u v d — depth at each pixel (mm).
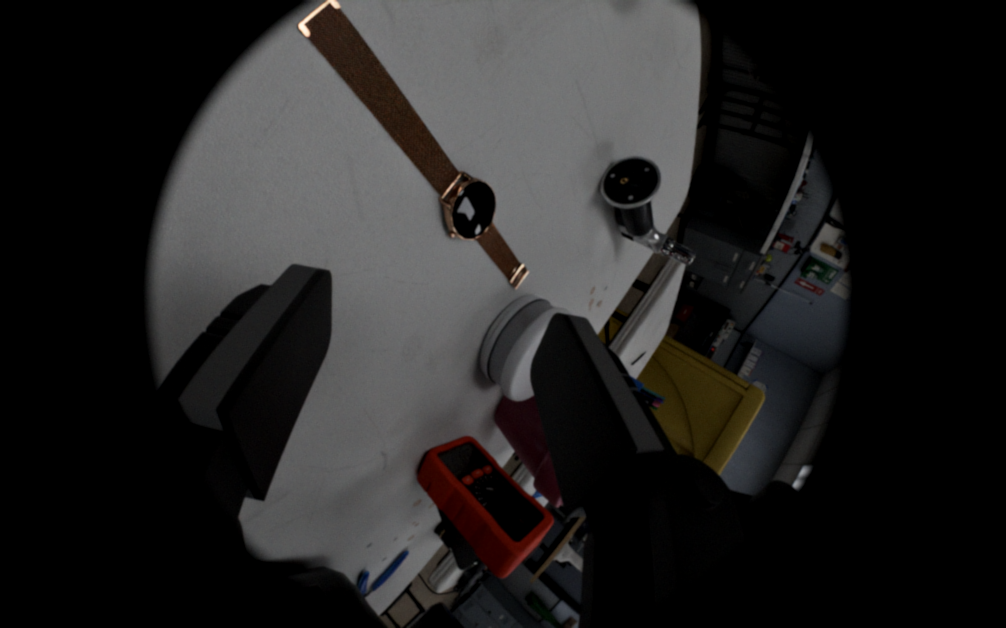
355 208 157
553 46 196
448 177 188
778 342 4521
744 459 4291
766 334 4598
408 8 126
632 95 295
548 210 282
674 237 3338
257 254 132
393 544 376
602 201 350
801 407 4195
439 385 285
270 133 115
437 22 139
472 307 267
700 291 4930
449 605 4586
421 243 198
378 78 133
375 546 344
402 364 236
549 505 3155
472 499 284
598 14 209
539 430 347
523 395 316
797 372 4422
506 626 4099
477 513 275
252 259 131
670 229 3056
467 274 243
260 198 123
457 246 221
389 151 156
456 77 161
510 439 379
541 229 288
